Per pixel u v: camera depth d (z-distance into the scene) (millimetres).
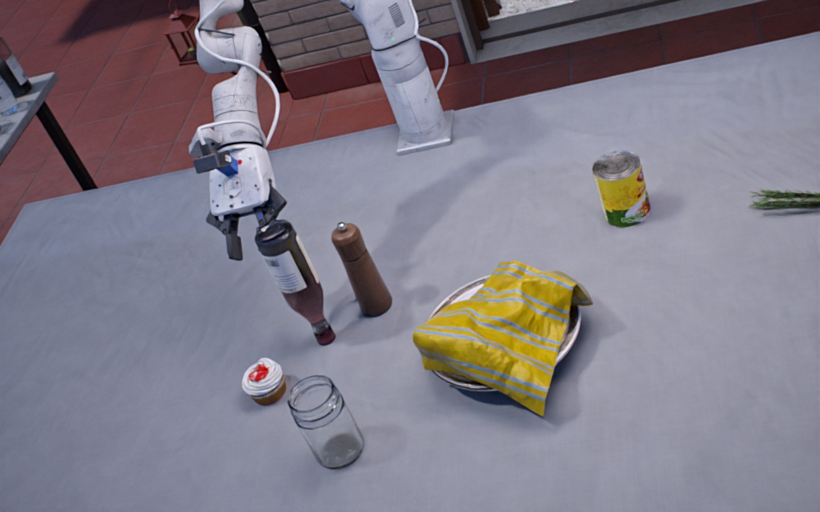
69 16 5997
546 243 1752
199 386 1743
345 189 2063
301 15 4136
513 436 1457
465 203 1907
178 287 1981
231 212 1670
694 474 1321
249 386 1641
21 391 1882
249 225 2070
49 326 2013
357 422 1569
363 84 4292
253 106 1714
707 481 1307
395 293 1772
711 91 1939
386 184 2033
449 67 4193
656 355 1490
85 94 5087
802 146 1741
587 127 1973
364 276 1694
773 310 1488
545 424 1456
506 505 1372
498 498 1384
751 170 1734
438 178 1994
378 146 2148
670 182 1774
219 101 1703
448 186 1964
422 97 2028
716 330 1492
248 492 1528
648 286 1601
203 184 2247
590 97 2047
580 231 1748
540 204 1837
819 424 1321
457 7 4021
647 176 1806
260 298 1877
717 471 1314
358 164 2119
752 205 1658
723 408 1385
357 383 1633
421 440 1503
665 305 1559
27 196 4455
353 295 1802
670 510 1292
